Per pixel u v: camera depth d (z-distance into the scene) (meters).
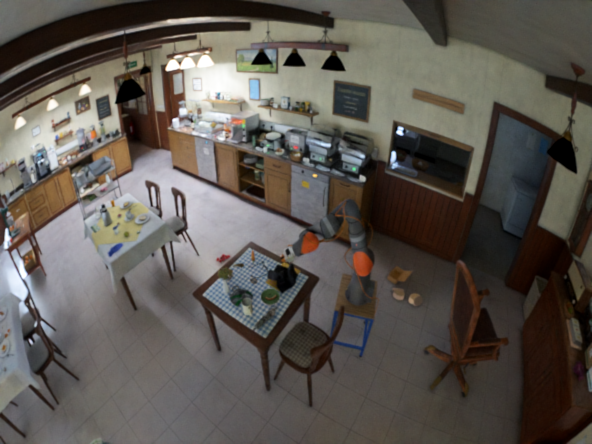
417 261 3.531
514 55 1.740
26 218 2.739
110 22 1.031
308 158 3.754
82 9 0.798
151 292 3.006
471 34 1.760
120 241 2.544
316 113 3.851
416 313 2.825
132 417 1.750
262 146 4.220
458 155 6.435
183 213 3.393
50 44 0.753
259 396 2.127
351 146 3.316
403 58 2.861
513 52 1.620
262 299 2.055
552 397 1.080
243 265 2.329
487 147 2.602
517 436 1.342
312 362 1.767
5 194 3.116
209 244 3.797
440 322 2.682
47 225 3.989
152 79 6.126
